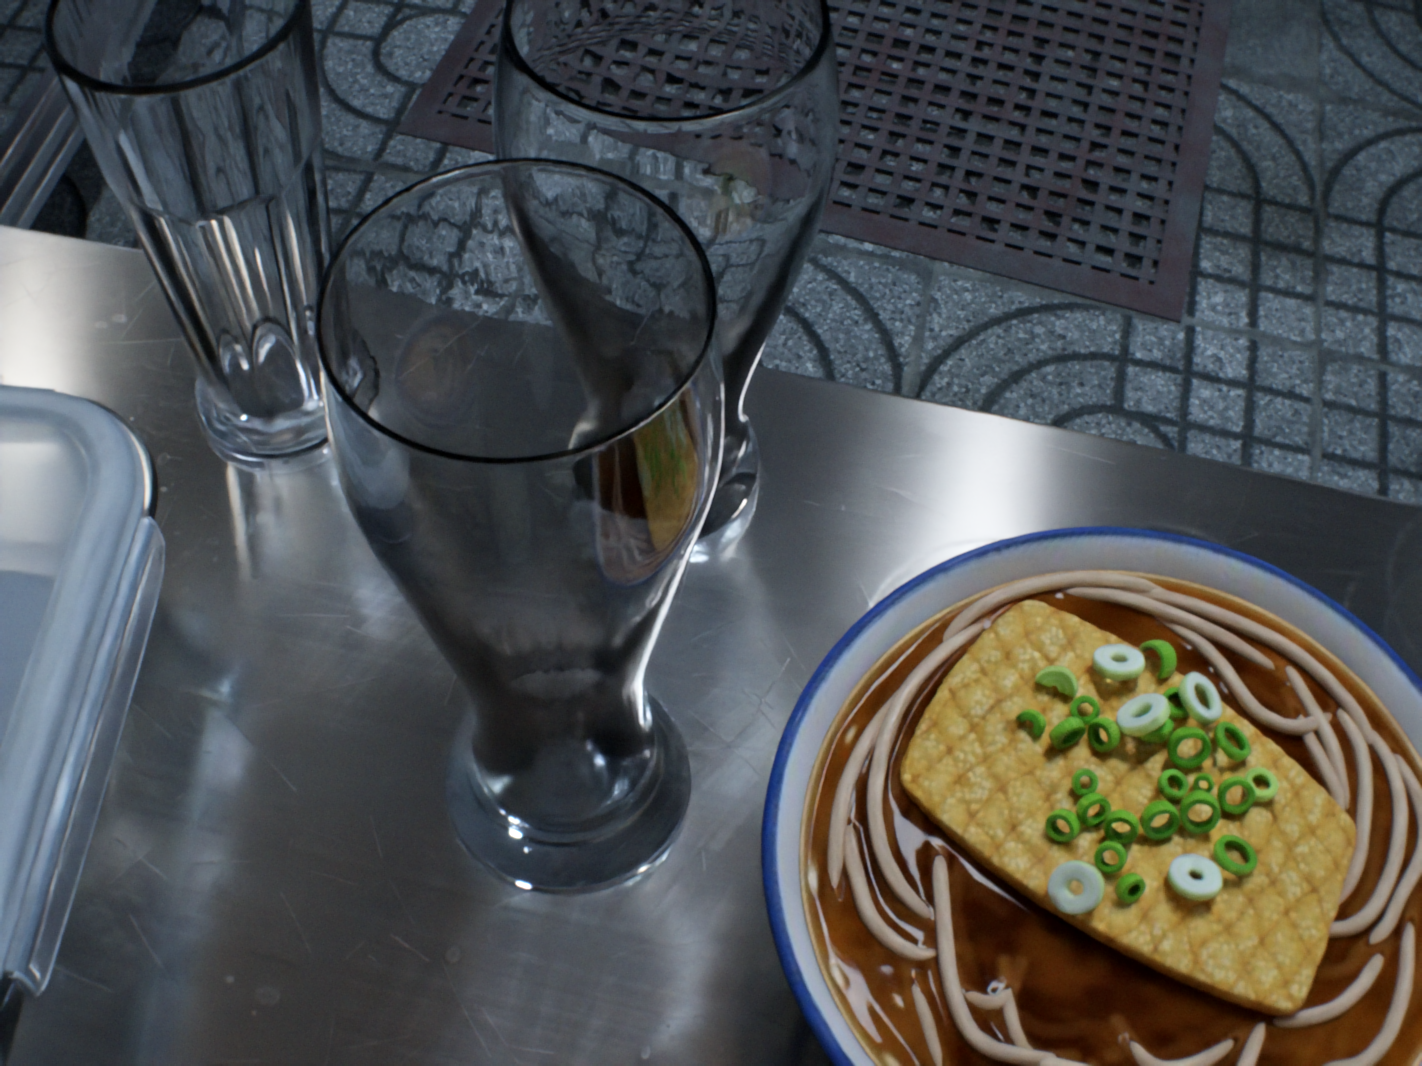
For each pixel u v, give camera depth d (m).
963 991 0.402
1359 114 1.854
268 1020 0.470
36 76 1.854
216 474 0.576
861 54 1.881
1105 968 0.405
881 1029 0.397
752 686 0.534
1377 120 1.850
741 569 0.558
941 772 0.430
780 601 0.552
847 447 0.586
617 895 0.495
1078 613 0.462
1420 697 0.438
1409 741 0.440
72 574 0.460
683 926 0.490
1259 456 1.578
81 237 1.712
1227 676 0.448
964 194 1.761
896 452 0.585
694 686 0.534
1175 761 0.427
